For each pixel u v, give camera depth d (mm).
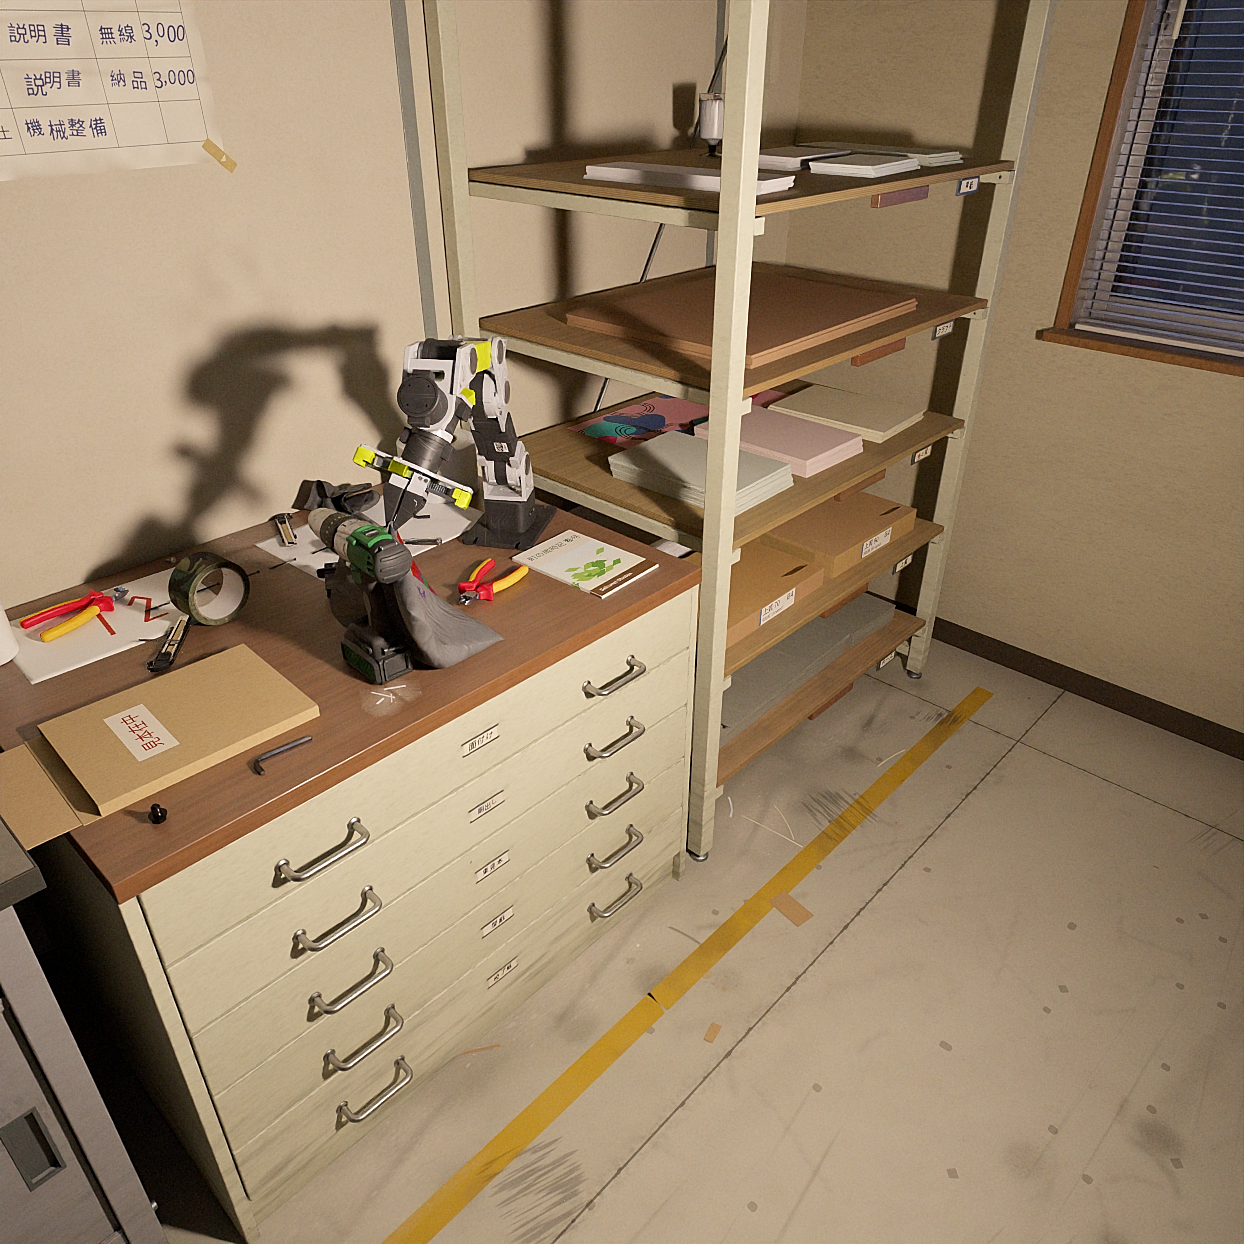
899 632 2501
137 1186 1274
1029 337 2335
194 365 1601
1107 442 2301
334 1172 1492
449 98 1723
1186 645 2352
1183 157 1953
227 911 1145
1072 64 2060
